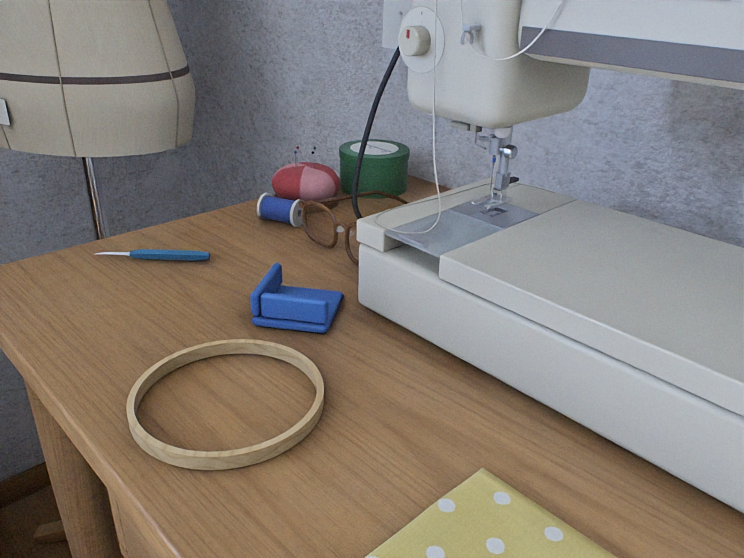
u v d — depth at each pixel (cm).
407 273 44.7
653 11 31.2
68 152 77.7
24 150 79.1
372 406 39.6
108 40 73.3
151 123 78.0
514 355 39.6
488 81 38.8
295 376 42.2
